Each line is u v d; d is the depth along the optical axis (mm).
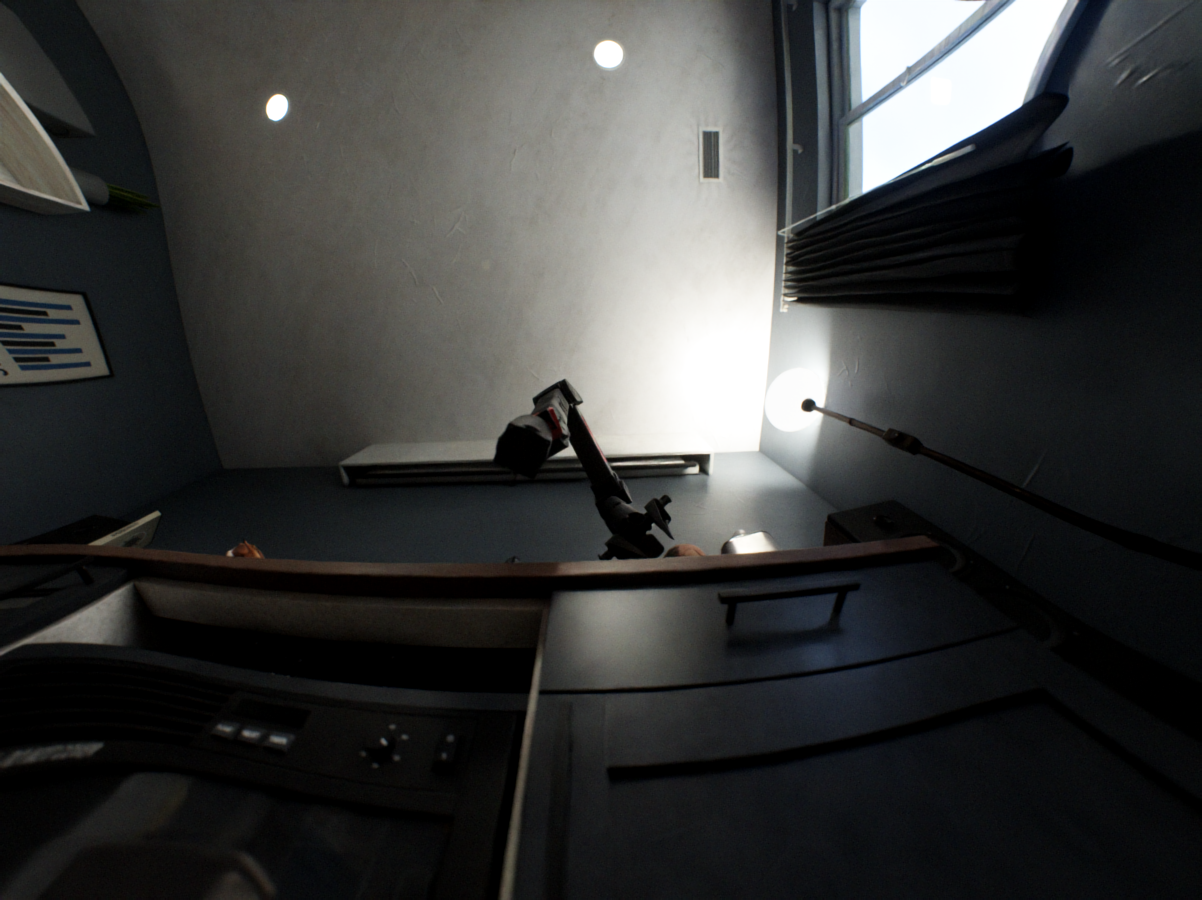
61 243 1294
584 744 240
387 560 1255
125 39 1427
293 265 1857
